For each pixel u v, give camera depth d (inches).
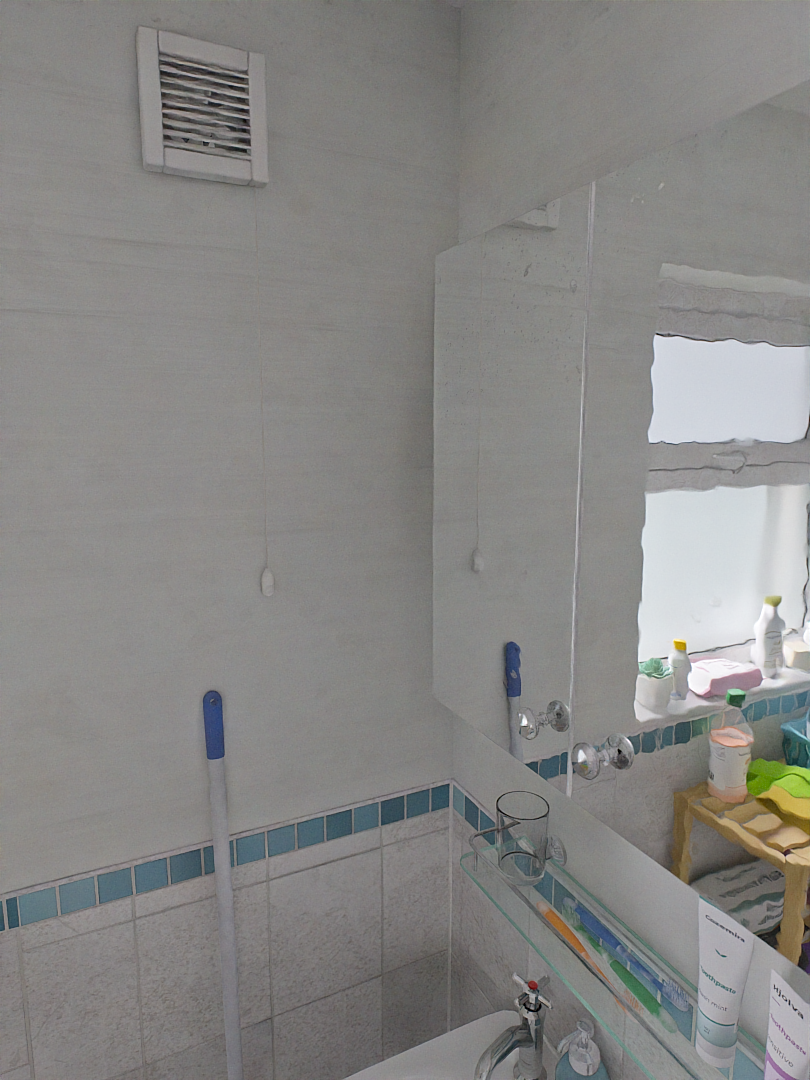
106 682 37.85
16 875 37.19
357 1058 48.63
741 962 24.98
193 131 36.16
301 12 37.44
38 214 33.41
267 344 39.14
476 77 40.45
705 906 26.11
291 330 39.63
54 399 34.82
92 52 33.46
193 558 38.99
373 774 46.25
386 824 47.02
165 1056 42.18
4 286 33.21
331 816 44.99
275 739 42.76
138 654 38.39
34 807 37.11
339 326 40.86
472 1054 39.34
